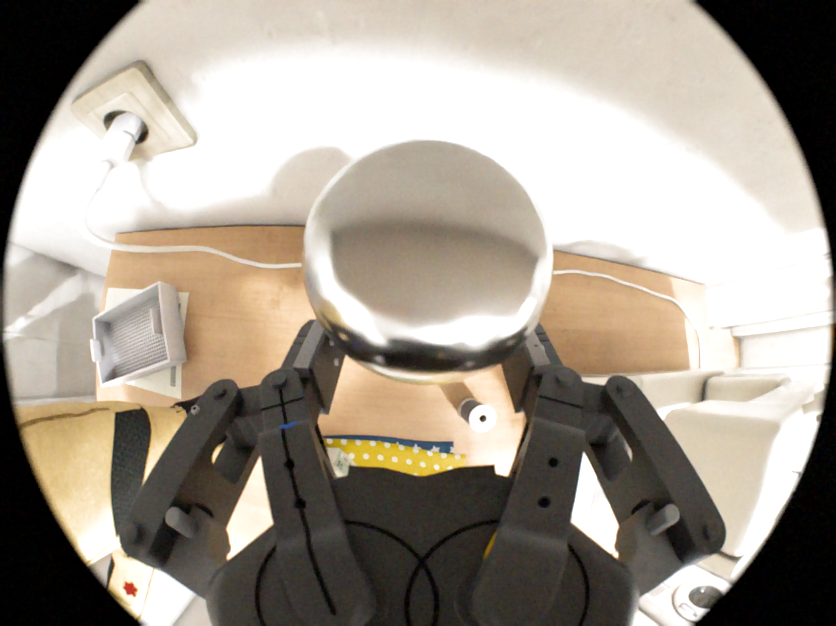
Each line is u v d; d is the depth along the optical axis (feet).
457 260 0.176
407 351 0.178
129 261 0.889
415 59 0.344
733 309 1.718
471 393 0.980
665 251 0.918
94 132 0.283
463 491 0.165
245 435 0.239
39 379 0.935
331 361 0.327
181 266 0.922
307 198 0.811
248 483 0.846
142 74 0.228
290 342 0.939
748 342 3.981
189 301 0.910
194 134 0.447
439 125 0.503
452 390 0.975
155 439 0.457
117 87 0.216
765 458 0.210
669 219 0.682
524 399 0.289
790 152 0.193
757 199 0.400
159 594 1.513
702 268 0.995
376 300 0.173
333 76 0.374
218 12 0.193
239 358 0.909
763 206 0.409
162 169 0.548
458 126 0.501
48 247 0.859
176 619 1.505
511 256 0.184
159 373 0.854
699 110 0.274
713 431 0.358
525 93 0.389
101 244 0.343
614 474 0.211
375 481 0.176
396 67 0.361
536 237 0.193
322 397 0.289
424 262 0.174
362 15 0.257
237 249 0.958
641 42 0.210
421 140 0.201
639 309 1.109
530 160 0.580
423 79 0.386
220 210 0.845
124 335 0.819
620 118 0.383
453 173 0.187
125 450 0.349
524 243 0.188
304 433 0.182
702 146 0.353
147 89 0.261
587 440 0.244
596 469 0.227
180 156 0.517
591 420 0.230
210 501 0.171
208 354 0.896
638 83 0.289
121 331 0.818
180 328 0.864
